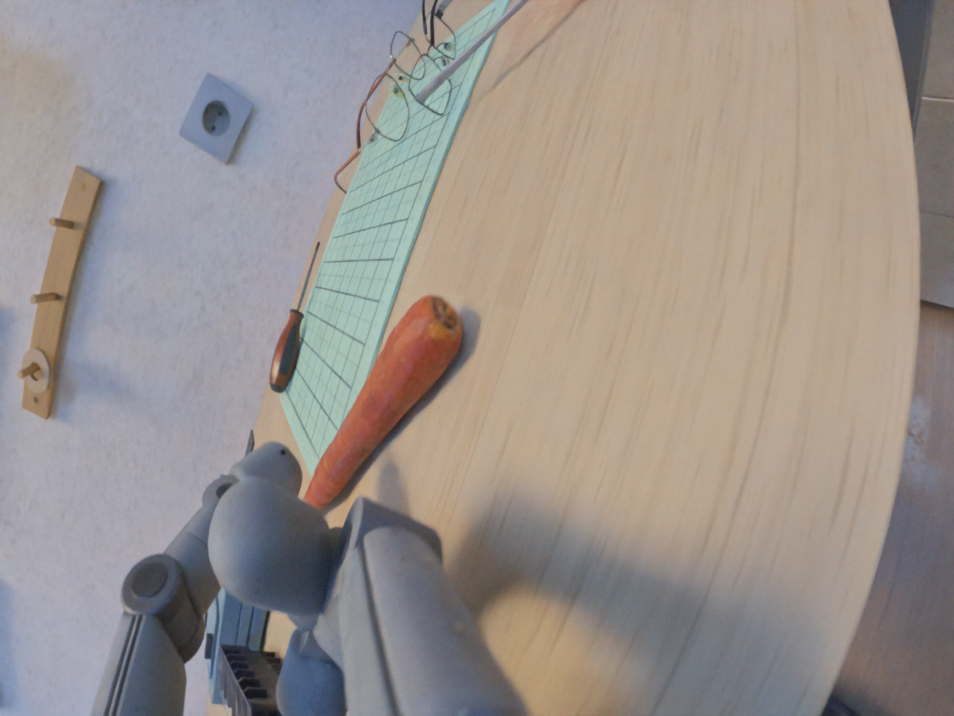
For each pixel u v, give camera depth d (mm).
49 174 234
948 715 207
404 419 175
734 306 80
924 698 257
